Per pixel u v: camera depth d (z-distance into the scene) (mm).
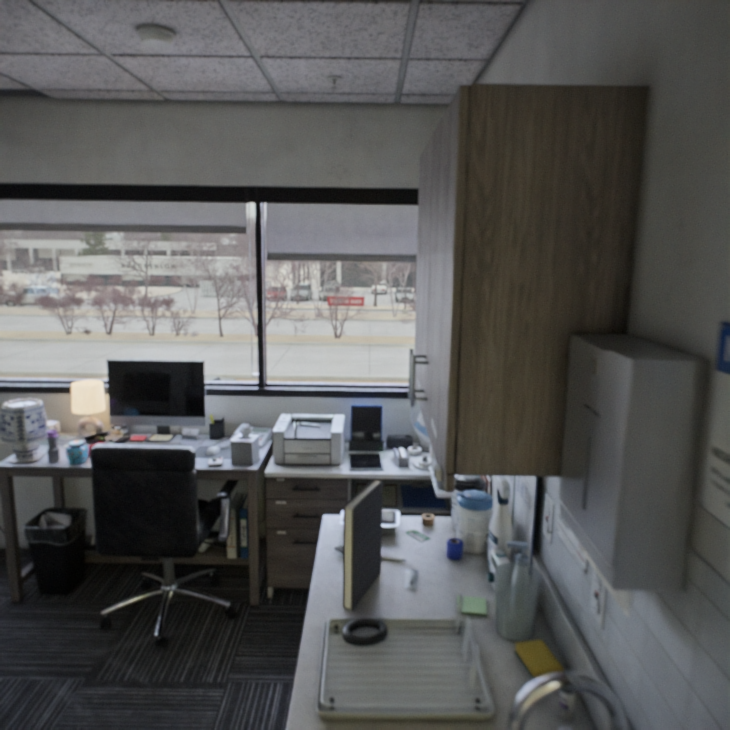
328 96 3233
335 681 1376
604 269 1159
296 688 1359
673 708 981
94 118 3397
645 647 1082
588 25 1417
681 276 978
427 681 1380
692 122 951
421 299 1855
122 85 3069
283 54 2533
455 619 1569
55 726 2449
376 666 1427
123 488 2799
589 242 1150
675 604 979
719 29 880
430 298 1581
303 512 3254
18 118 3399
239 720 2494
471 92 1105
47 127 3406
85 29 2270
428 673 1406
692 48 954
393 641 1519
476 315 1176
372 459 3365
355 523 1616
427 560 1922
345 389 3691
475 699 1327
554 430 1215
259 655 2890
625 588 956
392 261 3584
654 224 1073
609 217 1142
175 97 3304
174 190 3462
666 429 910
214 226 3557
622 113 1110
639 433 911
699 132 930
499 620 1617
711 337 889
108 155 3431
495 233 1148
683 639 953
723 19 871
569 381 1168
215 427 3591
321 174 3444
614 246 1151
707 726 883
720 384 857
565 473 1183
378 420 3513
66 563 3325
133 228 3557
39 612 3202
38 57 2623
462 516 1963
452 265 1168
